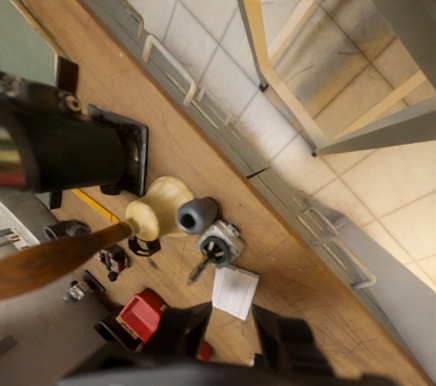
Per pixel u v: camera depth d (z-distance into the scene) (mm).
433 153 648
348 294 159
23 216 306
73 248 96
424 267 810
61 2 149
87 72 168
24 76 184
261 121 842
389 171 721
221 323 253
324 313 169
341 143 411
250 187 157
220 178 155
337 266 311
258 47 486
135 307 357
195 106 341
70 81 174
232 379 53
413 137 201
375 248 566
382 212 790
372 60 616
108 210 254
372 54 610
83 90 179
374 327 153
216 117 486
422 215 735
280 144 849
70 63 163
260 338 126
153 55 387
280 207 287
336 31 623
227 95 857
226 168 149
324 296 161
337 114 715
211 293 233
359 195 800
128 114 168
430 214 723
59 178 124
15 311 352
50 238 285
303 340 85
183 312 102
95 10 253
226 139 350
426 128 177
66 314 400
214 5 735
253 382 52
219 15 742
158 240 231
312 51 669
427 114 166
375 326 154
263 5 673
